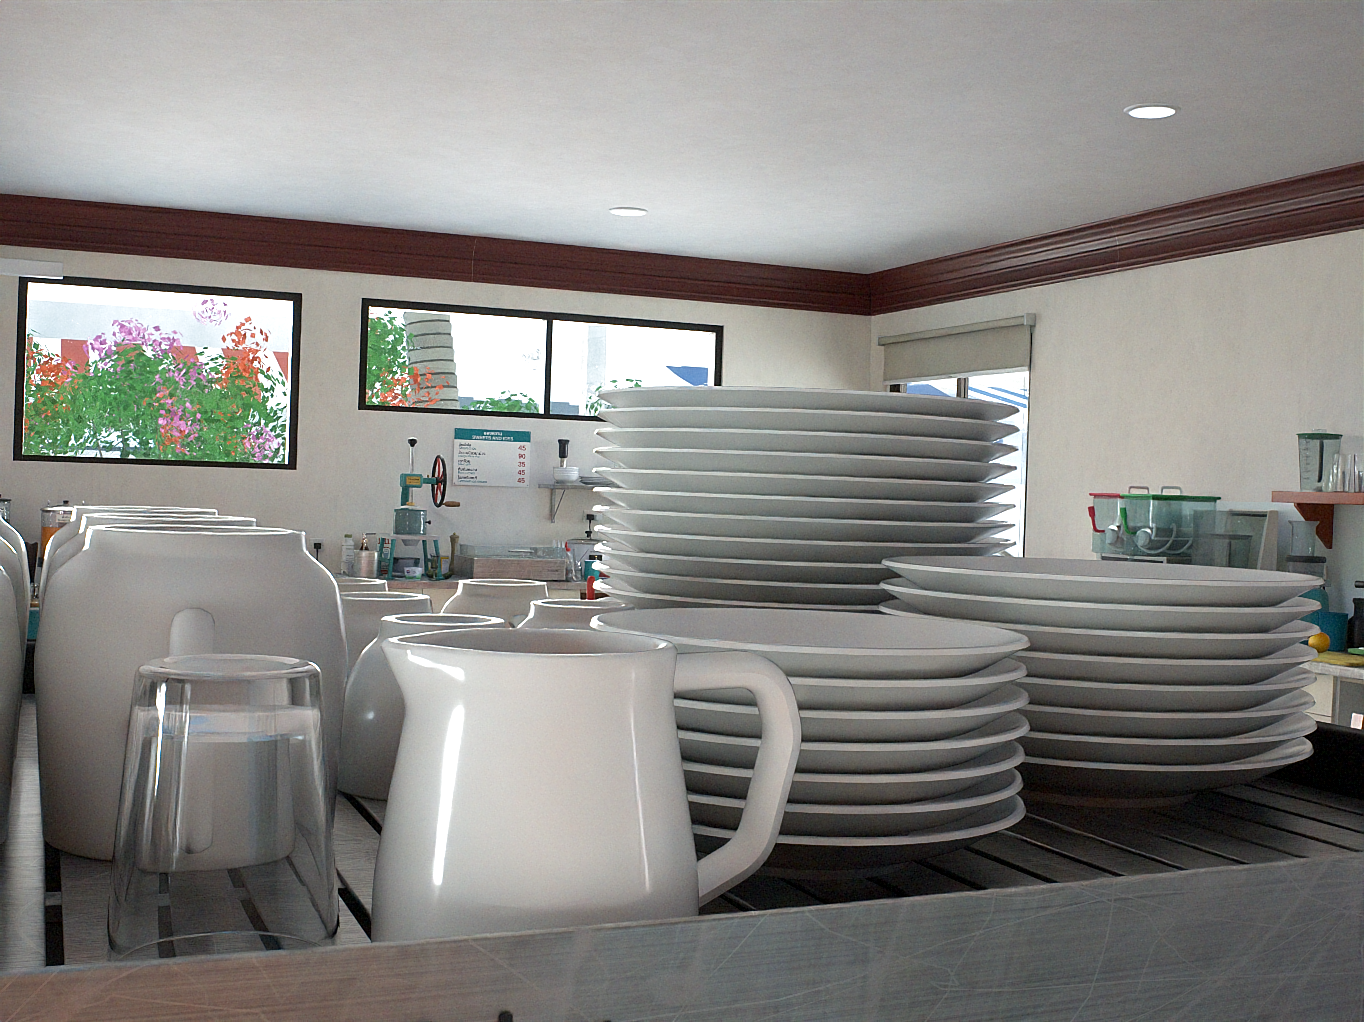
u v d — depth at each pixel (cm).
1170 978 31.7
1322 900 33.3
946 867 40.8
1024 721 40.6
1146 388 671.6
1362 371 559.2
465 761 28.2
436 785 28.4
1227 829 46.4
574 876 27.7
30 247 717.8
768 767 32.0
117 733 37.8
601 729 28.4
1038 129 524.9
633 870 28.3
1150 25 404.4
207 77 489.3
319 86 497.8
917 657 36.4
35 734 56.1
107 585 38.2
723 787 37.3
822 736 36.8
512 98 507.3
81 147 599.9
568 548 783.1
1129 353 682.8
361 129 558.4
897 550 61.1
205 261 749.8
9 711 39.0
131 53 462.5
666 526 63.7
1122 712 45.7
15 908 33.7
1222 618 46.2
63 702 38.4
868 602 62.0
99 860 38.3
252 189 681.5
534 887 27.6
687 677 31.1
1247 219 612.7
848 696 36.4
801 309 877.7
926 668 37.2
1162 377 662.0
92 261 729.0
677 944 27.2
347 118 541.7
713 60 454.7
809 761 36.6
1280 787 53.7
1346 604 563.4
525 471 816.8
